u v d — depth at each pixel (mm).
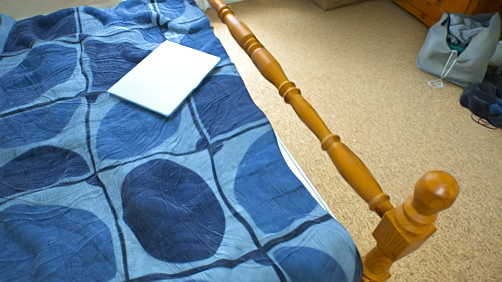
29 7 2114
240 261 815
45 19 1402
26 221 856
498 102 1933
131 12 1506
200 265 782
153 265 795
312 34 2434
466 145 1808
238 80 1223
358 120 1900
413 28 2533
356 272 854
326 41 2384
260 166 988
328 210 945
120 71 1256
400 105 1990
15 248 820
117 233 825
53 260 776
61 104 1107
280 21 2530
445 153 1768
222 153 1008
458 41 2048
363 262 924
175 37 1409
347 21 2563
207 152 1020
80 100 1126
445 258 1406
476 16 2073
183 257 792
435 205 611
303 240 846
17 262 800
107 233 822
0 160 974
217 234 857
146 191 875
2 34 1314
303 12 2624
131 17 1442
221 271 778
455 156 1757
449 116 1945
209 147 1030
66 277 758
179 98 1132
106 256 787
